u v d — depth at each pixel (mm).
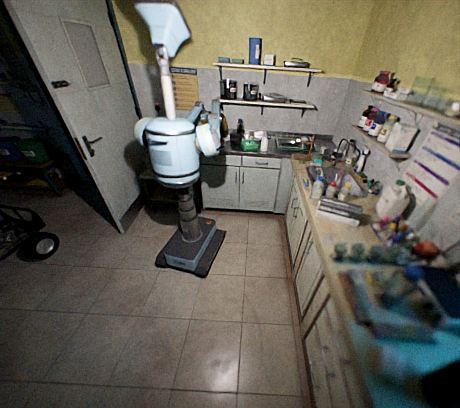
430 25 1147
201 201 2720
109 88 1847
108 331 1420
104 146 1803
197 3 1773
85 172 2876
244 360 1328
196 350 1358
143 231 2215
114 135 1937
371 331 706
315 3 1750
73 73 1457
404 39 1348
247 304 1628
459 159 927
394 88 1399
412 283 669
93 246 2013
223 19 1832
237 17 1821
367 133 1526
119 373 1241
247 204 2416
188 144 1239
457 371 493
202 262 1774
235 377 1256
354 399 734
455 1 1006
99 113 1729
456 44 987
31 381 1190
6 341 1341
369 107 1550
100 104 1738
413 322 739
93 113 1661
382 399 564
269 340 1430
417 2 1254
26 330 1398
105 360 1288
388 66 1495
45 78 1273
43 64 1240
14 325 1418
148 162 2647
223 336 1434
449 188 968
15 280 1684
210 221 2052
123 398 1154
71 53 1436
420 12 1226
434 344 683
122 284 1707
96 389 1178
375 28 1694
